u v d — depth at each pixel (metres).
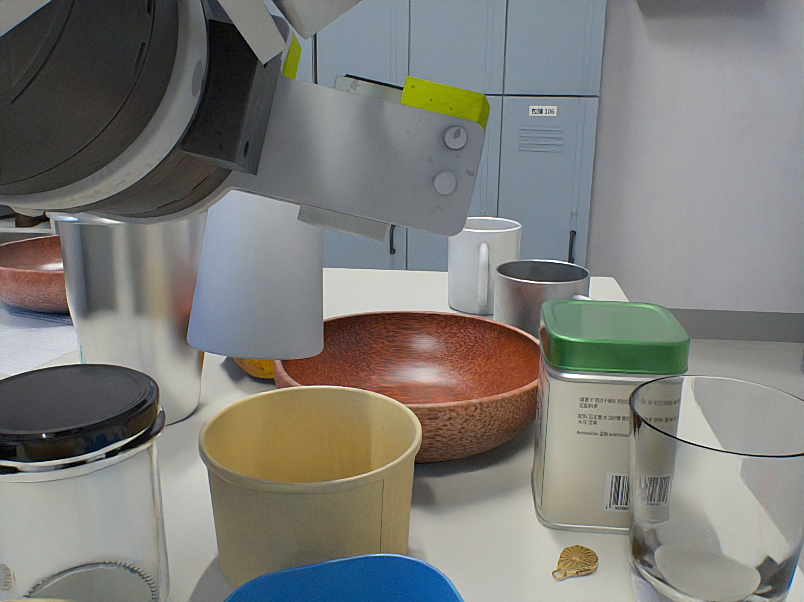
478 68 2.427
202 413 0.586
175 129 0.131
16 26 0.076
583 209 2.461
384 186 0.184
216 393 0.623
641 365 0.407
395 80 2.463
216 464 0.364
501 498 0.473
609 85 2.811
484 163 2.507
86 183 0.125
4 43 0.075
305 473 0.465
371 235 0.194
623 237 2.961
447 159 0.184
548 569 0.406
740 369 2.726
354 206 0.184
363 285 0.939
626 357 0.406
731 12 2.702
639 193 2.909
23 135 0.096
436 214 0.184
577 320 0.440
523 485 0.488
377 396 0.444
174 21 0.120
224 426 0.423
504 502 0.469
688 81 2.780
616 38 2.764
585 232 2.478
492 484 0.489
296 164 0.184
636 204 2.921
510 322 0.655
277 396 0.449
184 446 0.535
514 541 0.430
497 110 2.457
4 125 0.087
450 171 0.184
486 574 0.401
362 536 0.369
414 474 0.500
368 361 0.630
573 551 0.414
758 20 2.701
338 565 0.337
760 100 2.773
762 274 2.947
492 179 2.519
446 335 0.642
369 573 0.342
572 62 2.393
